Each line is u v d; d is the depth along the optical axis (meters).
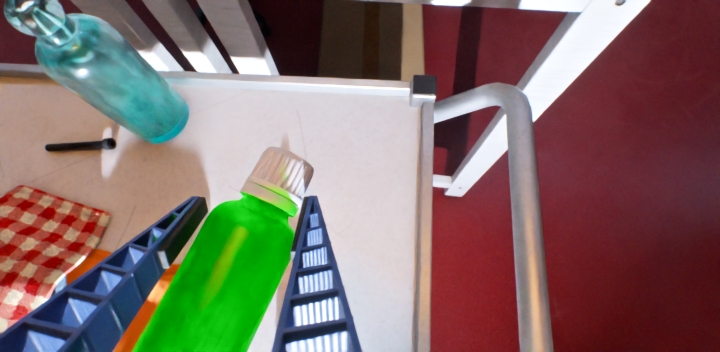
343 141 0.363
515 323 1.055
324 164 0.356
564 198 1.172
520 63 1.359
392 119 0.368
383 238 0.327
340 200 0.342
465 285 1.100
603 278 1.081
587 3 0.398
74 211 0.351
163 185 0.360
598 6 0.398
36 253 0.316
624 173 1.187
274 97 0.387
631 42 1.359
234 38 0.537
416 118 0.367
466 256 1.129
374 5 1.120
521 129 0.311
